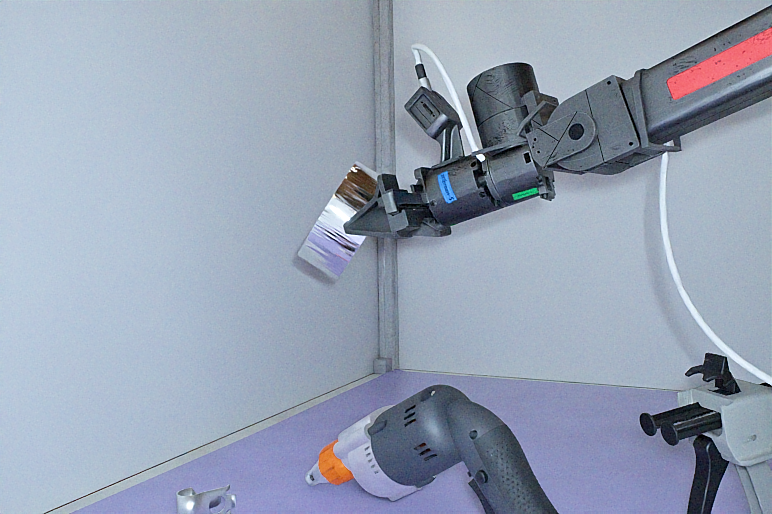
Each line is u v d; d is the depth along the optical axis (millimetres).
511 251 1200
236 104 901
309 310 1065
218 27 868
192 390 821
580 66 1136
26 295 621
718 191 1050
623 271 1117
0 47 599
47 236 641
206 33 847
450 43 1237
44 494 637
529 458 766
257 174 942
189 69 819
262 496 667
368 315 1251
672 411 527
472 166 593
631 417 928
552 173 601
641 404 998
